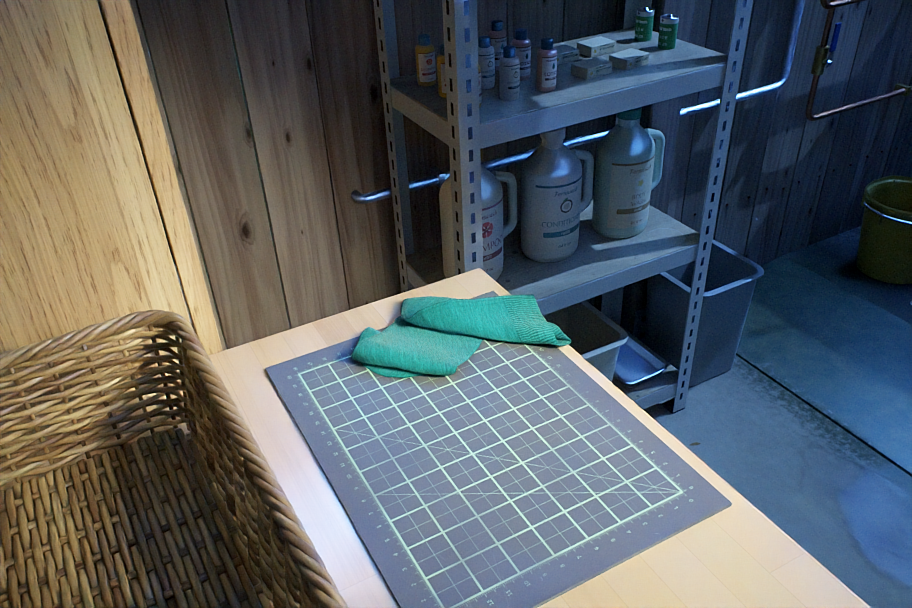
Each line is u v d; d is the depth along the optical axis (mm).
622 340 1746
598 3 1677
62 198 575
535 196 1549
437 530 505
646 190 1652
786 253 2453
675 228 1726
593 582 473
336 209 1611
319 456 565
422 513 517
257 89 1416
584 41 1538
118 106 564
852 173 2415
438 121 1306
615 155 1595
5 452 540
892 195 2338
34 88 534
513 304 683
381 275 1746
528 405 600
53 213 577
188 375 549
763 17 1926
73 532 512
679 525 501
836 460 1791
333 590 360
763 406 1948
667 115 1796
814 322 2180
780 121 2141
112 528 516
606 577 475
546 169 1521
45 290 602
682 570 478
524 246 1636
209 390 484
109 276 620
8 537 513
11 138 541
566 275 1586
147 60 1307
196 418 547
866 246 2290
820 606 455
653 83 1395
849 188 2446
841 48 2115
